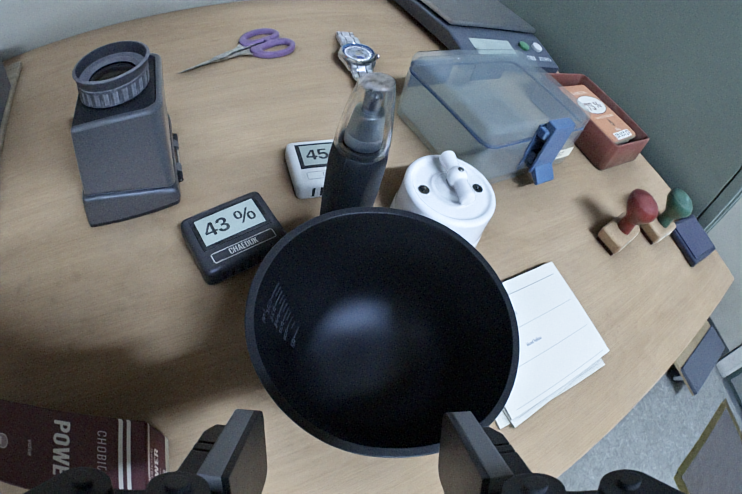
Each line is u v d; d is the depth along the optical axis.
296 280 0.208
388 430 0.197
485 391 0.180
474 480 0.074
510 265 0.309
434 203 0.272
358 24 0.501
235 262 0.246
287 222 0.291
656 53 0.431
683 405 1.226
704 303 0.337
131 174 0.240
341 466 0.203
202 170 0.303
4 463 0.115
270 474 0.192
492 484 0.070
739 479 1.023
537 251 0.324
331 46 0.450
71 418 0.143
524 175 0.379
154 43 0.401
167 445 0.183
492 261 0.308
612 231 0.336
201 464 0.077
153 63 0.245
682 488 1.004
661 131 0.467
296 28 0.465
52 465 0.126
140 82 0.218
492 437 0.095
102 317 0.218
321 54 0.435
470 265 0.213
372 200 0.227
